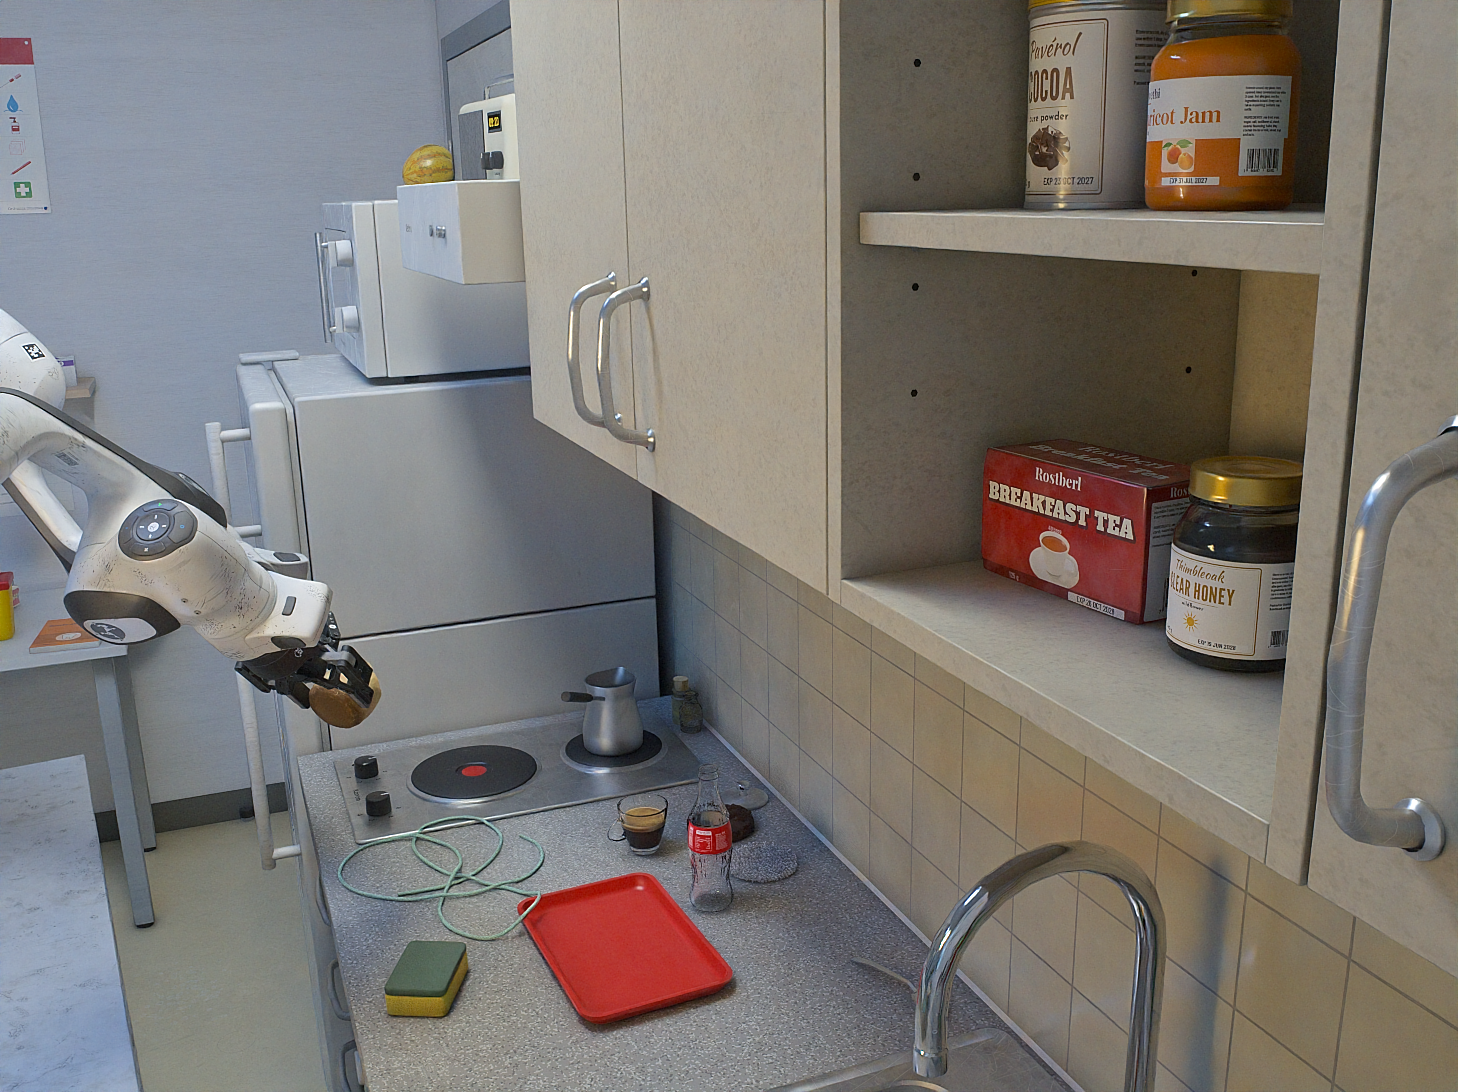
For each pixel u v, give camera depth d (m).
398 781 1.901
